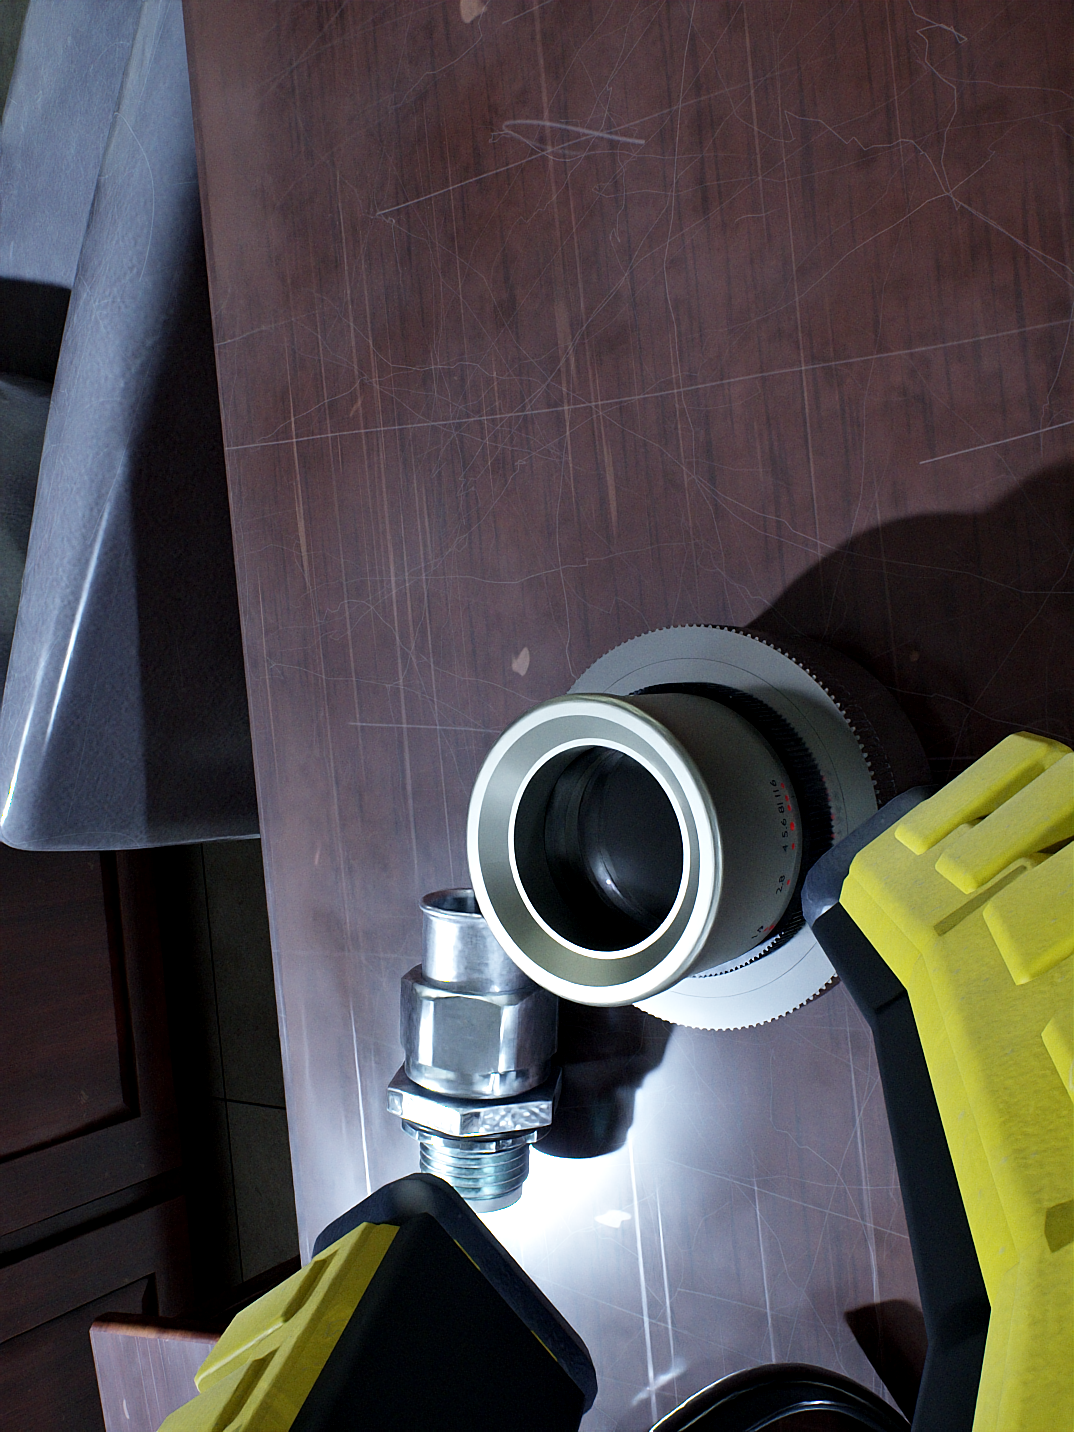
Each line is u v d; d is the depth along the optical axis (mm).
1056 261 181
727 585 216
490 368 245
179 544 650
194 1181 1728
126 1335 808
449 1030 221
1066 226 180
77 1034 1535
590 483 232
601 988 165
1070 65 179
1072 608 182
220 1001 1714
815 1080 210
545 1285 248
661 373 222
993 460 188
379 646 267
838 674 184
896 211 195
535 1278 249
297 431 279
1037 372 183
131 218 576
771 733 175
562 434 235
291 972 289
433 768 259
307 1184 289
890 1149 203
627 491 227
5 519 774
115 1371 818
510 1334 91
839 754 172
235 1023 1697
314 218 272
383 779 268
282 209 278
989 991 55
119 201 582
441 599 256
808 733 175
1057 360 182
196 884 1733
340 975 279
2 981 1466
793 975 178
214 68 289
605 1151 238
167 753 713
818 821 174
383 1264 89
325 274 271
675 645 187
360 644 270
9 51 1906
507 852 177
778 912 173
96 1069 1551
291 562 282
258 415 286
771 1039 215
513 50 238
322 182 270
